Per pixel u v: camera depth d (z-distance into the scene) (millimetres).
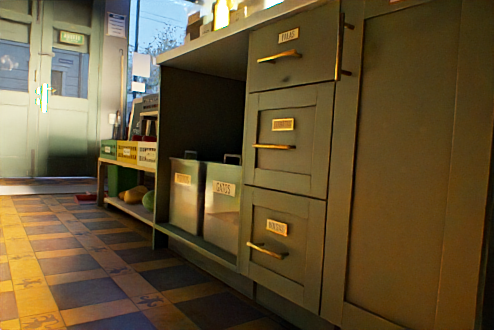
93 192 3204
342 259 770
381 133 707
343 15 726
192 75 1653
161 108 1578
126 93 4752
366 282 731
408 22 662
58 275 1241
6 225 1877
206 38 1209
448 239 594
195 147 1691
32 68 3995
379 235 708
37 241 1628
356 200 752
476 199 560
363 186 739
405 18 667
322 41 822
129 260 1447
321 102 822
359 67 741
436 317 607
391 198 689
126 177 2792
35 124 4062
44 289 1116
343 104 772
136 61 4826
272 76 962
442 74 612
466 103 573
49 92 4123
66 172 4297
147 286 1195
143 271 1332
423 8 638
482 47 554
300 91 877
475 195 561
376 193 715
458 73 583
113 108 4557
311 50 849
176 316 998
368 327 716
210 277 1308
